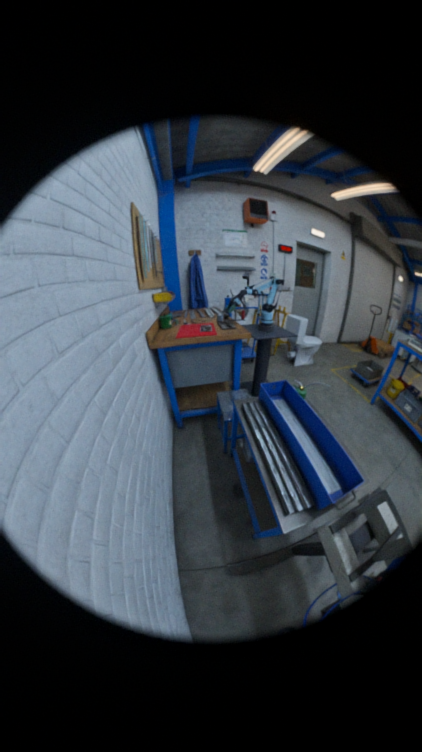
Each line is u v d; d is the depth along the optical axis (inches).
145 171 20.81
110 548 8.26
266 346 56.74
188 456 48.50
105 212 12.22
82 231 9.31
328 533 9.65
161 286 60.51
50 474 6.24
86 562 4.55
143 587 7.89
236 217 68.33
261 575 18.08
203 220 67.61
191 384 50.70
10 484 2.61
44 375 7.71
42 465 5.81
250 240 78.06
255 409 31.31
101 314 16.55
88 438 12.02
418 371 79.73
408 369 85.90
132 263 26.80
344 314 115.71
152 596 7.64
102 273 15.77
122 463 17.43
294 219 69.20
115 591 4.22
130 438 21.81
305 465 18.38
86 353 13.50
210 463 46.22
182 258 79.79
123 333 23.85
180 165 33.39
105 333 17.71
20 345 5.31
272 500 17.16
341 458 17.75
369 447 41.07
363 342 121.15
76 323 11.82
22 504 2.77
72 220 6.89
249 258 83.99
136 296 30.54
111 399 18.02
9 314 3.94
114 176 9.24
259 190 56.35
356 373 75.50
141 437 26.14
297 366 94.53
